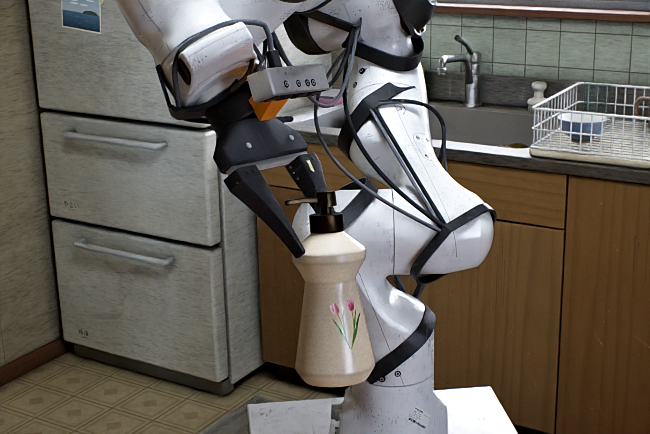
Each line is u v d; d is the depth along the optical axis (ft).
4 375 10.550
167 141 9.545
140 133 9.691
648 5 9.398
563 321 8.504
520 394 8.896
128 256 9.994
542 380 8.750
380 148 4.515
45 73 10.125
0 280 10.359
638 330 8.188
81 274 10.624
